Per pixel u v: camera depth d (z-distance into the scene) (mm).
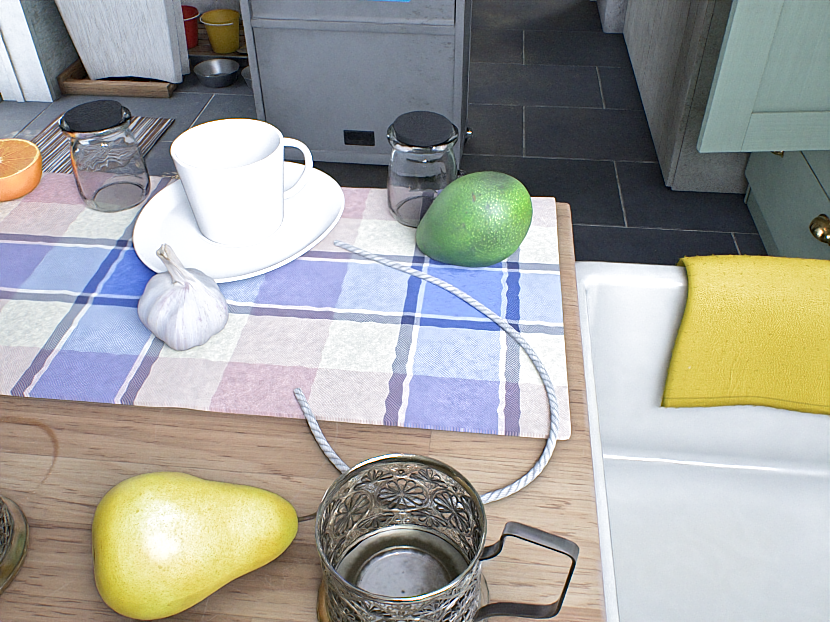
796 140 1377
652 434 743
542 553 390
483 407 463
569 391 478
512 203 508
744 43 1260
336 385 479
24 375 488
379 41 2145
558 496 417
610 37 3422
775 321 626
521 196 514
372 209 634
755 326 633
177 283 487
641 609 641
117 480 428
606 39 3404
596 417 520
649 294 641
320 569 384
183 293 482
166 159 2593
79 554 392
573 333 520
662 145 2485
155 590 329
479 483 424
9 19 2757
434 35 2114
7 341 513
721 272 623
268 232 589
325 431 454
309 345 508
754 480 741
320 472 431
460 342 509
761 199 2143
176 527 334
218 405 466
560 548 294
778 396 682
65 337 516
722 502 722
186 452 443
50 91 2932
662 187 2425
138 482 347
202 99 2957
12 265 580
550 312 532
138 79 3095
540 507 412
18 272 573
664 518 710
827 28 1256
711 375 671
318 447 445
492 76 3102
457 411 461
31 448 446
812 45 1274
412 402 467
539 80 3068
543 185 2441
